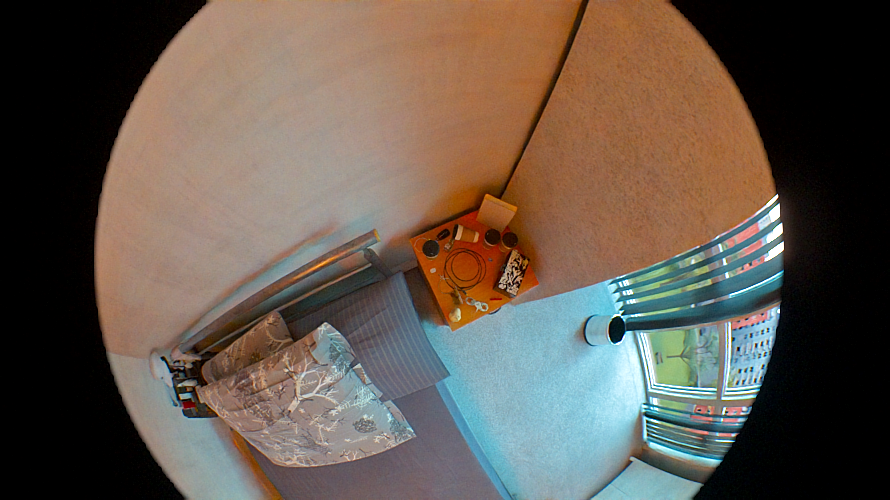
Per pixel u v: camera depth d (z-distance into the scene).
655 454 0.708
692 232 0.213
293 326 0.763
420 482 0.650
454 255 0.915
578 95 0.345
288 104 0.237
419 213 0.842
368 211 0.665
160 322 0.329
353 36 0.185
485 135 0.562
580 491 0.896
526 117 0.537
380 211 0.700
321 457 0.601
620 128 0.295
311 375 0.551
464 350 1.322
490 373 1.281
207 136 0.166
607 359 1.282
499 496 0.612
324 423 0.560
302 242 0.619
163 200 0.154
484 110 0.462
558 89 0.387
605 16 0.119
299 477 0.592
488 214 0.864
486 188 0.896
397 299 0.803
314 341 0.565
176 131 0.100
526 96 0.449
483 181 0.826
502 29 0.239
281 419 0.508
